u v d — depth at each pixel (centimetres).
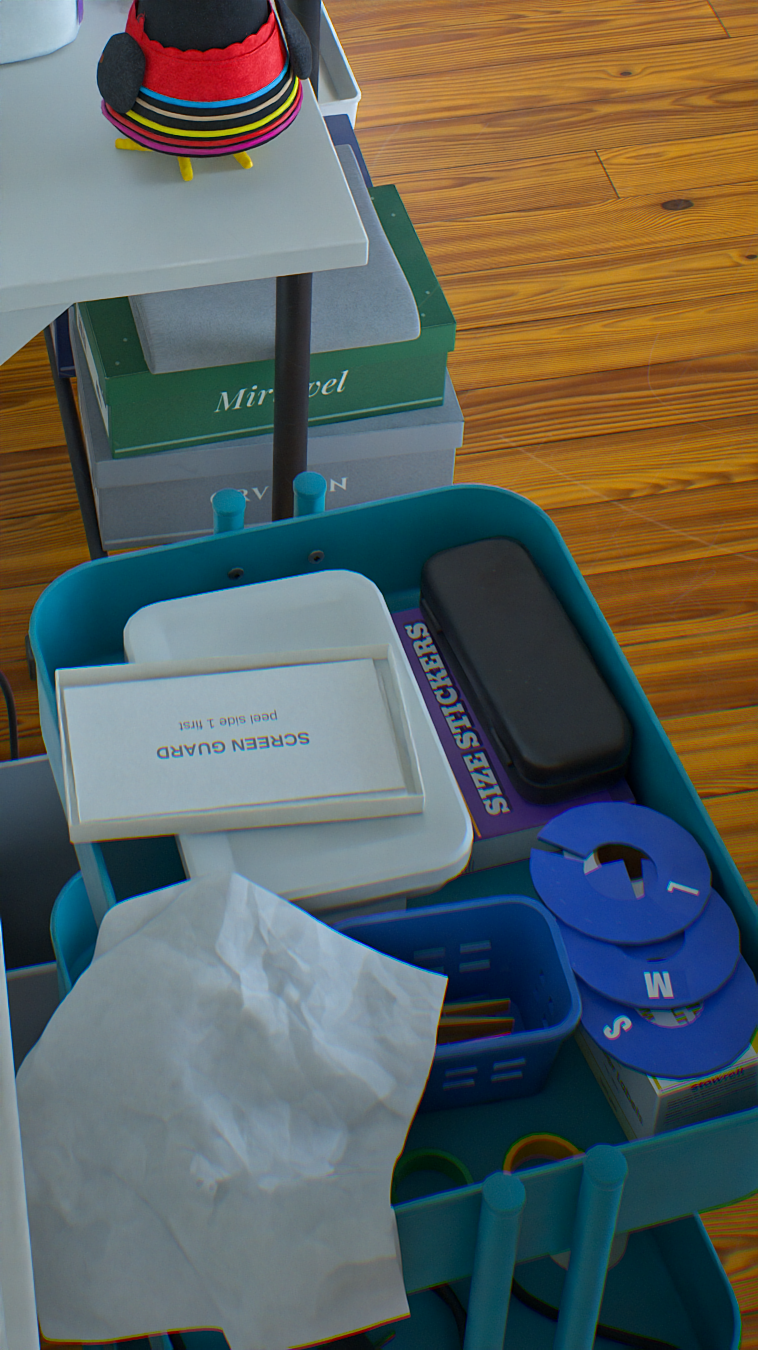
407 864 125.2
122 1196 116.4
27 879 196.3
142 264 138.2
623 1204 117.9
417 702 133.0
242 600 138.5
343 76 269.6
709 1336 141.6
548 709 135.0
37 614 139.0
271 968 120.2
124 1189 116.3
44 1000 178.8
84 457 231.3
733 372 264.3
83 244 139.6
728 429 257.9
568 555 142.0
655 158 291.9
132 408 211.5
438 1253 115.9
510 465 254.2
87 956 163.0
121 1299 116.7
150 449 214.9
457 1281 146.2
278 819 126.8
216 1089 116.9
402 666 134.9
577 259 278.3
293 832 127.1
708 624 238.0
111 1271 116.3
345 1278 110.6
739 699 231.1
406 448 219.0
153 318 206.3
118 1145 115.7
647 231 281.9
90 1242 116.6
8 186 143.5
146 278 138.4
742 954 126.4
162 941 120.0
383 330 206.8
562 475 253.0
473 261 278.2
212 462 216.5
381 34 310.9
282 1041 117.7
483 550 143.8
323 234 140.1
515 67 305.5
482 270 277.0
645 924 124.2
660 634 237.1
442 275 276.4
